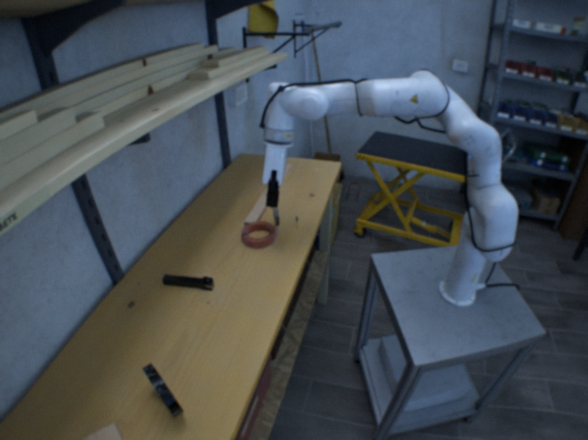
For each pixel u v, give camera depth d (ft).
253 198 3.844
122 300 2.577
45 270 2.055
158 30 2.786
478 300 3.184
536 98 7.144
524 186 8.563
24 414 1.682
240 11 4.249
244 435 2.761
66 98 1.680
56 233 2.130
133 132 1.680
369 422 4.198
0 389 1.692
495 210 2.280
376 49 7.858
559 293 5.800
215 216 3.562
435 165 6.004
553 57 6.434
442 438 3.864
